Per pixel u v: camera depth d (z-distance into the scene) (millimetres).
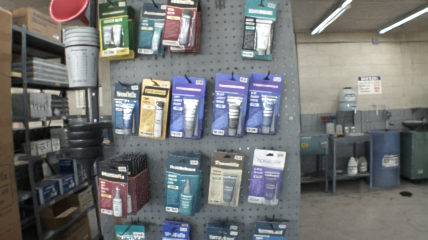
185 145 834
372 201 3263
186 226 790
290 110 807
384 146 3730
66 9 745
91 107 860
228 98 745
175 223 822
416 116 4236
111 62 844
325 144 3731
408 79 4229
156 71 834
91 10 846
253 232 826
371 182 3714
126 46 768
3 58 1166
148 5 798
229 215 830
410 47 4207
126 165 670
